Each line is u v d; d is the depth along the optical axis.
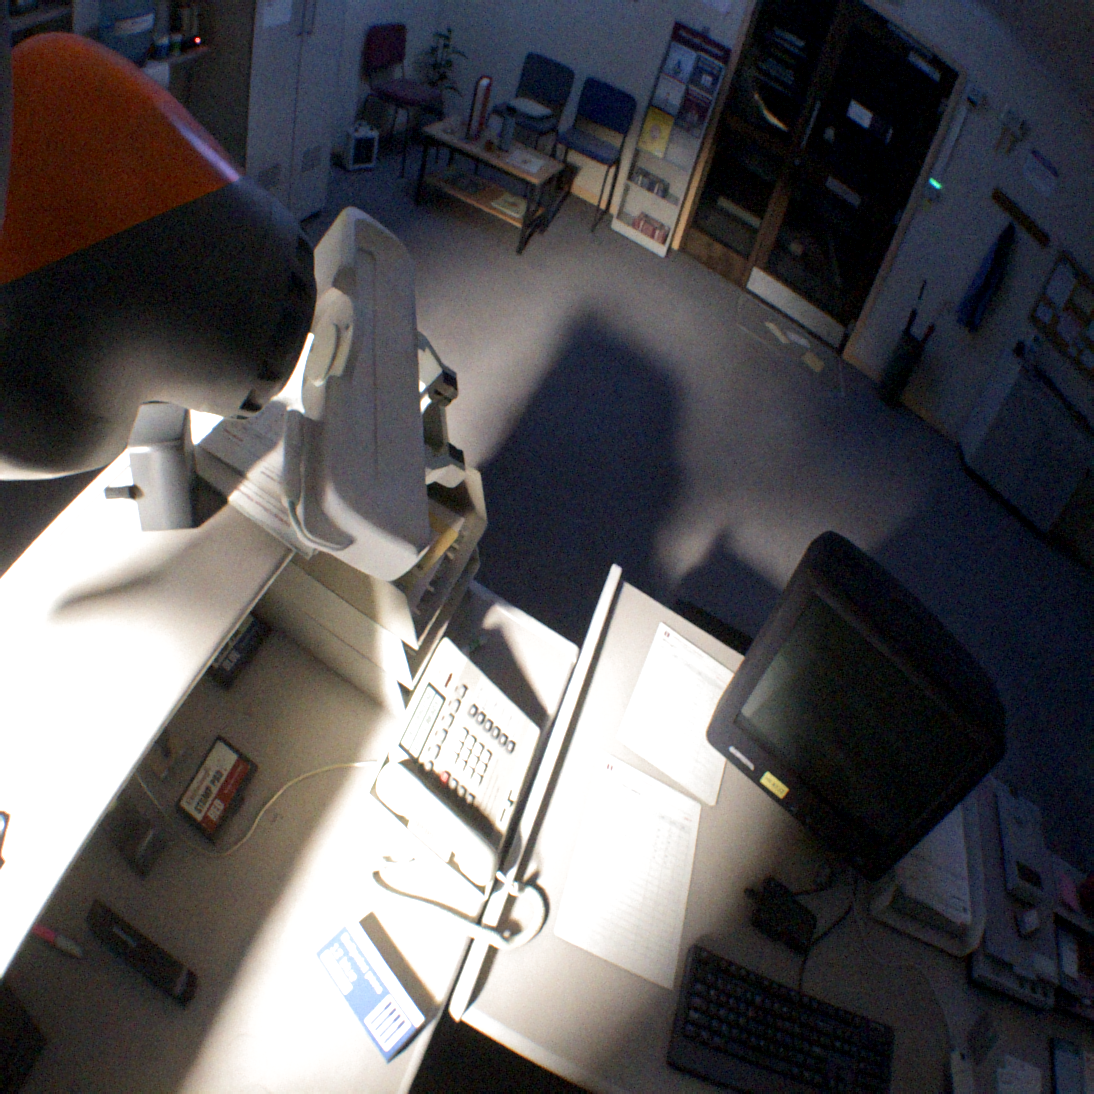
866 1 3.402
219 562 0.653
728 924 0.984
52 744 0.463
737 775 1.174
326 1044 0.684
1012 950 0.997
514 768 0.970
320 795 0.884
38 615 0.526
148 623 0.578
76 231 0.188
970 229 3.869
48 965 0.579
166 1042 0.602
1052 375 4.041
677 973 0.911
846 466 3.668
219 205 0.244
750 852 1.080
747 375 3.921
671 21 4.032
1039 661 3.209
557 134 4.655
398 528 0.334
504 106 4.397
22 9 1.317
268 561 0.677
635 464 2.941
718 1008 0.867
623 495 2.776
